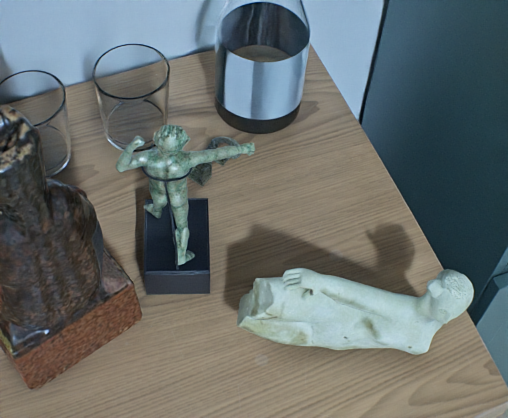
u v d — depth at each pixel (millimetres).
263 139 891
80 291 654
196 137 888
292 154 881
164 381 728
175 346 748
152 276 748
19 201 532
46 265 598
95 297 683
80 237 609
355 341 724
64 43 889
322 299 690
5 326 651
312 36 1038
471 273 1007
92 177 851
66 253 604
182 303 774
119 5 875
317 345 732
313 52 972
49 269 603
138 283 783
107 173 855
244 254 808
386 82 1089
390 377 741
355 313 708
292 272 682
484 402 729
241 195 848
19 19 834
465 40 866
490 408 726
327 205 846
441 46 920
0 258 571
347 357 751
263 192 851
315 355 750
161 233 769
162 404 715
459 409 725
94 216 632
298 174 867
